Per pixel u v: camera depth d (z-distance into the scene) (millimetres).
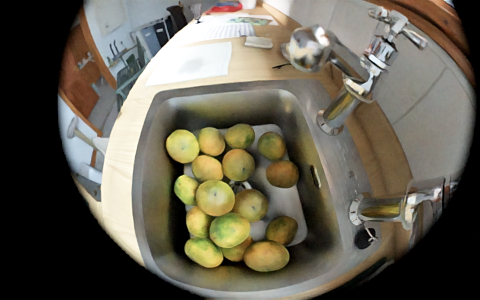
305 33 72
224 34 455
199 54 334
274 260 75
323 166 163
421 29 62
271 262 72
